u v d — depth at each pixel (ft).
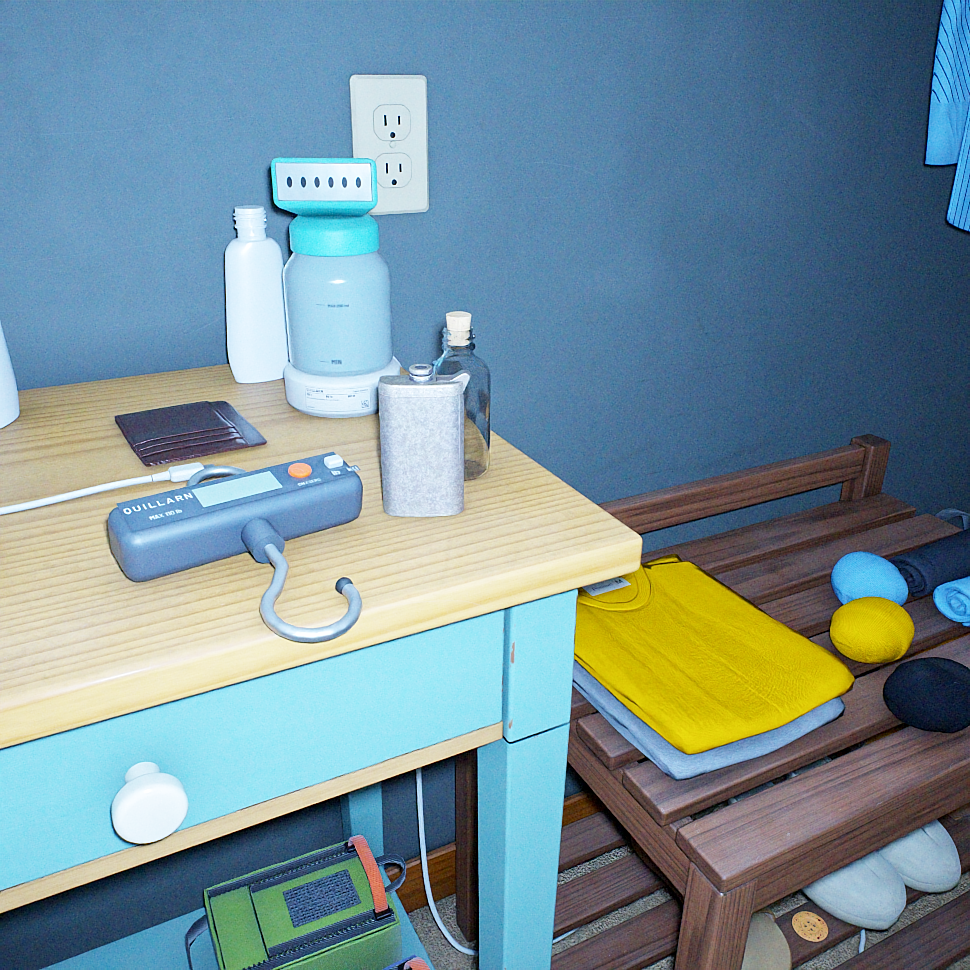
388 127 2.544
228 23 2.277
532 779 1.862
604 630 2.622
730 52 2.998
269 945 2.800
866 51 3.264
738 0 2.938
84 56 2.161
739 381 3.590
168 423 2.054
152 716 1.401
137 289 2.414
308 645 1.376
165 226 2.387
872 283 3.736
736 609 2.724
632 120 2.922
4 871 1.382
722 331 3.448
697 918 2.110
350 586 1.410
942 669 2.413
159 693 1.288
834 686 2.373
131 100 2.242
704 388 3.516
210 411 2.133
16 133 2.156
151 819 1.354
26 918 2.986
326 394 2.121
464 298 2.880
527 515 1.699
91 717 1.252
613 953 3.137
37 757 1.337
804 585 3.168
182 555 1.452
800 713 2.304
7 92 2.117
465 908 3.619
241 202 2.454
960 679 2.392
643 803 2.232
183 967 2.962
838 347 3.786
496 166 2.762
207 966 2.966
